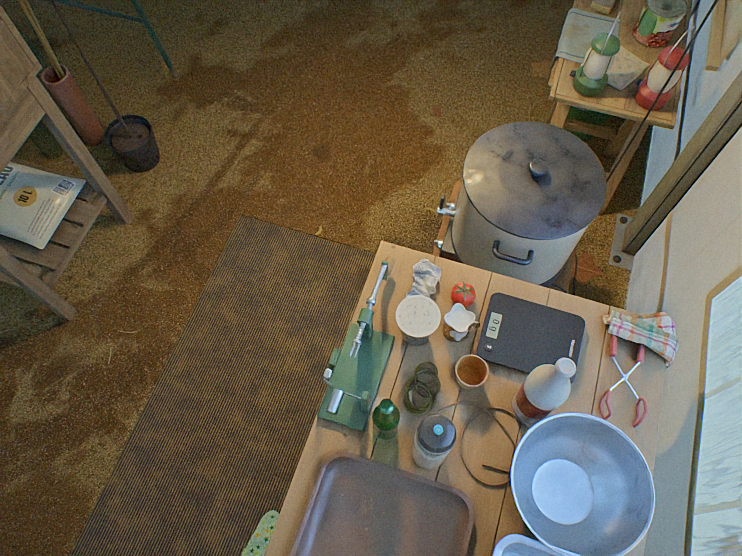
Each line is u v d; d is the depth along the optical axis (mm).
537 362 1299
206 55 2768
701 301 1552
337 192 2428
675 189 1902
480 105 2627
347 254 2304
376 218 2373
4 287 2247
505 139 1573
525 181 1504
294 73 2716
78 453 1976
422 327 1236
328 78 2701
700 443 1335
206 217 2379
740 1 1871
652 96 1847
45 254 2049
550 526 1157
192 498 1915
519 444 1117
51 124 1836
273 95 2658
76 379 2088
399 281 1407
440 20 2862
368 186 2441
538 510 1178
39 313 2199
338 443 1243
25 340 2153
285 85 2684
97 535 1867
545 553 1073
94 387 2075
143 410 2039
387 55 2762
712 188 1703
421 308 1255
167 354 2127
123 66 2740
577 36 2035
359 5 2910
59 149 2532
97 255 2305
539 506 1185
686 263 1746
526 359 1303
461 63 2738
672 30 1953
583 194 1495
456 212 1703
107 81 2700
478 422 1261
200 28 2846
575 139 1582
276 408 2039
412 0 2924
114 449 1981
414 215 2378
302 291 2235
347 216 2378
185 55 2769
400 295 1391
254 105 2633
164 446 1987
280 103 2638
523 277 1659
